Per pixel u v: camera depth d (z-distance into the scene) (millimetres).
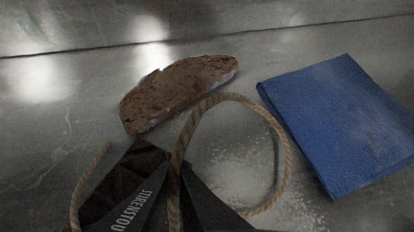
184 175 103
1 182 228
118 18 314
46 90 297
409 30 399
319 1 359
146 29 337
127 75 316
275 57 348
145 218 71
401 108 286
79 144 254
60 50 336
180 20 337
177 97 281
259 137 267
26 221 209
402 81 328
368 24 407
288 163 219
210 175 239
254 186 234
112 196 201
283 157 254
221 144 260
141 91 281
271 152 257
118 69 323
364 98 294
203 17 341
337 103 286
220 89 307
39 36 312
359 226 215
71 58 332
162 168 109
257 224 213
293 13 368
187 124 115
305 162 251
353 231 213
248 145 261
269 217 217
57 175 233
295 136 257
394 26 405
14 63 322
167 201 118
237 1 330
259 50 356
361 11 395
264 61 342
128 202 79
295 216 219
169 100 279
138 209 75
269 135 269
